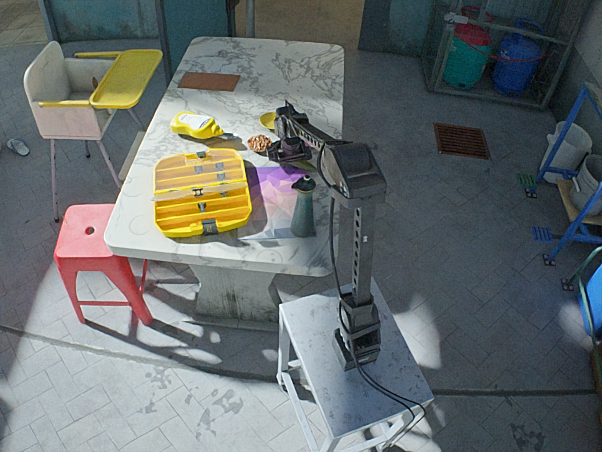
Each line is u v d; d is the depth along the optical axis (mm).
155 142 1587
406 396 1171
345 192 921
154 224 1369
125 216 1382
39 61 1741
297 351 1249
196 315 2001
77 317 1925
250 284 1763
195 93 1767
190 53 1950
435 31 3040
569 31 2810
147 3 3181
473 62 2885
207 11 2813
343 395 1168
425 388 1186
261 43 2017
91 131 1872
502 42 2729
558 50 2691
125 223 1366
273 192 1466
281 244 1349
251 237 1356
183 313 2026
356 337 1111
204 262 1335
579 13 2451
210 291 1833
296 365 1702
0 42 3514
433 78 3046
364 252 1006
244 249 1332
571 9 2751
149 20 3303
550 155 2339
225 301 1887
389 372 1212
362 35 3318
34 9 3914
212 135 1574
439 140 2821
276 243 1351
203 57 1931
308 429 1555
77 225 1722
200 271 1721
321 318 1303
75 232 1701
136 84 1822
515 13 2994
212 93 1770
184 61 1909
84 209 1773
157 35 3414
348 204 921
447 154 2748
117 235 1337
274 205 1434
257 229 1375
